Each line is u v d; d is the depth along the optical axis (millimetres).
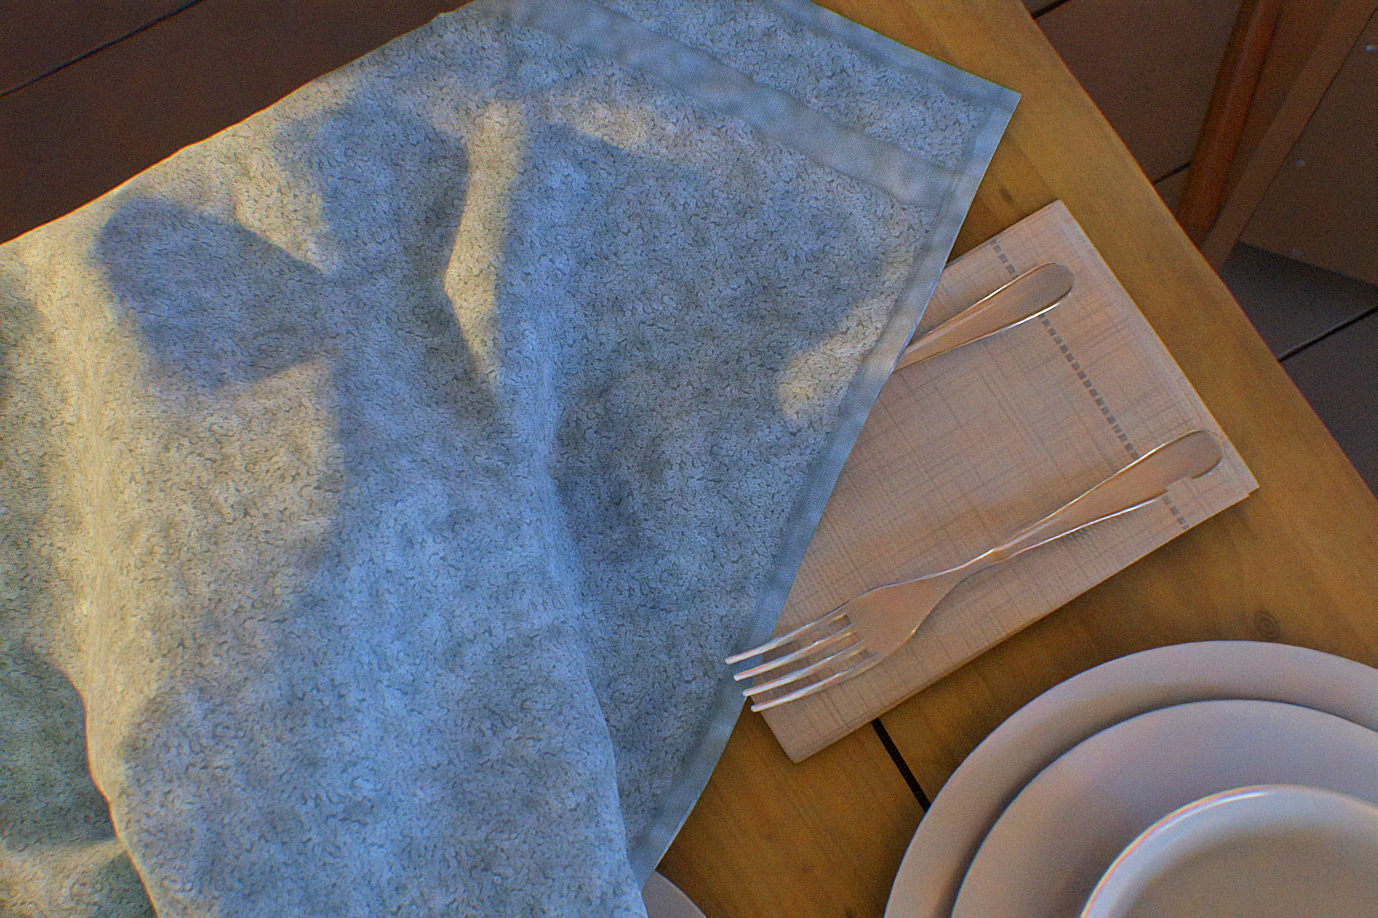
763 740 742
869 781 737
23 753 728
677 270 788
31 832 712
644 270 788
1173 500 753
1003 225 794
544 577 716
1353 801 645
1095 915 639
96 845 710
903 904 700
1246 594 751
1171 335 780
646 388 768
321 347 751
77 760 735
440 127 808
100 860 699
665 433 754
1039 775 706
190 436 716
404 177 801
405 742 673
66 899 694
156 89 1656
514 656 699
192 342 747
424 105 811
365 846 652
